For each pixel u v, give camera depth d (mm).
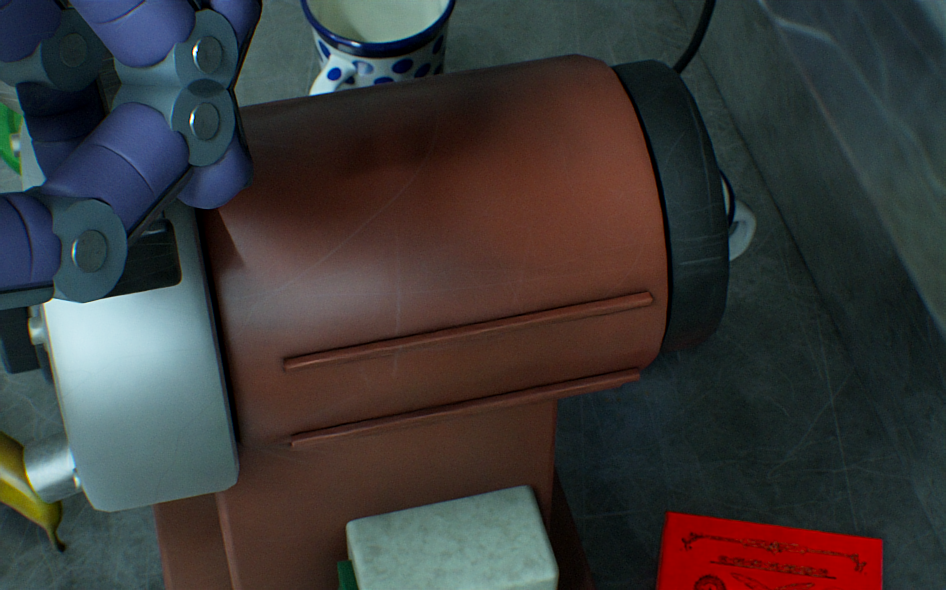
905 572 760
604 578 756
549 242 561
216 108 349
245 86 959
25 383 818
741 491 788
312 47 981
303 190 551
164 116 340
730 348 843
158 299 525
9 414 806
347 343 556
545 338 576
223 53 349
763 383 829
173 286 526
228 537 662
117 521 769
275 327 547
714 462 798
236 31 352
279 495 650
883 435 810
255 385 555
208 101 347
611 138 570
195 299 528
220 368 538
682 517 744
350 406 576
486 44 986
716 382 829
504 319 564
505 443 662
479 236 557
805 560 731
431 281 555
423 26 925
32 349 595
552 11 1007
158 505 758
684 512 779
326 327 551
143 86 348
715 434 809
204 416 541
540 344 577
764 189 915
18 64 369
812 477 793
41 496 654
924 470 774
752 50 899
